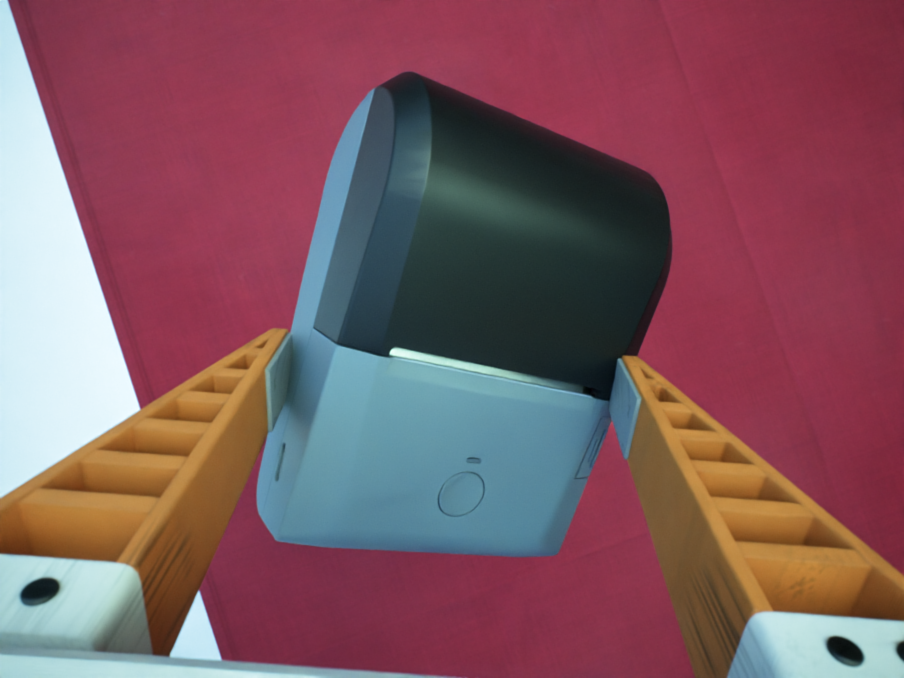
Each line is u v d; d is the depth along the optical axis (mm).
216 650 421
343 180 164
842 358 444
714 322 442
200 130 435
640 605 431
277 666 73
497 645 427
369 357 144
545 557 431
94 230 429
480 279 148
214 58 438
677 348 440
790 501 120
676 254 443
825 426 442
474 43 445
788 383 442
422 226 139
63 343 426
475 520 169
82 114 433
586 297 161
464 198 141
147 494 116
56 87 433
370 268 140
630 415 156
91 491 116
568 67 447
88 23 436
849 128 452
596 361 169
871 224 449
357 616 424
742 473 125
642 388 155
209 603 421
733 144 448
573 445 174
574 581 431
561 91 446
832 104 452
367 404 146
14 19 434
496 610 428
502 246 148
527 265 152
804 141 450
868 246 449
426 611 426
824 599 107
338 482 150
